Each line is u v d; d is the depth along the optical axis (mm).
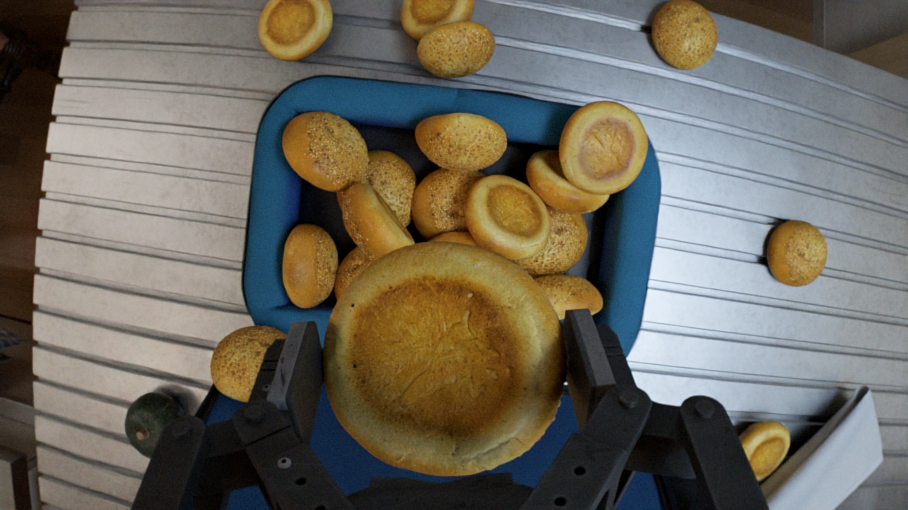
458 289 174
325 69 571
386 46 570
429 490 121
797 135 581
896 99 578
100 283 597
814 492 548
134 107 571
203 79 570
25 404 828
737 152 582
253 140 587
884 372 604
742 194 585
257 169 486
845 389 607
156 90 571
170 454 129
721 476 116
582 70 574
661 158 593
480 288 172
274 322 496
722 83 577
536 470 427
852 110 579
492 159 477
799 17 1436
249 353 449
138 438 539
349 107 483
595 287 551
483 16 568
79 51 564
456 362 172
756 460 573
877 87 577
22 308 1477
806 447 573
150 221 580
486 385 168
